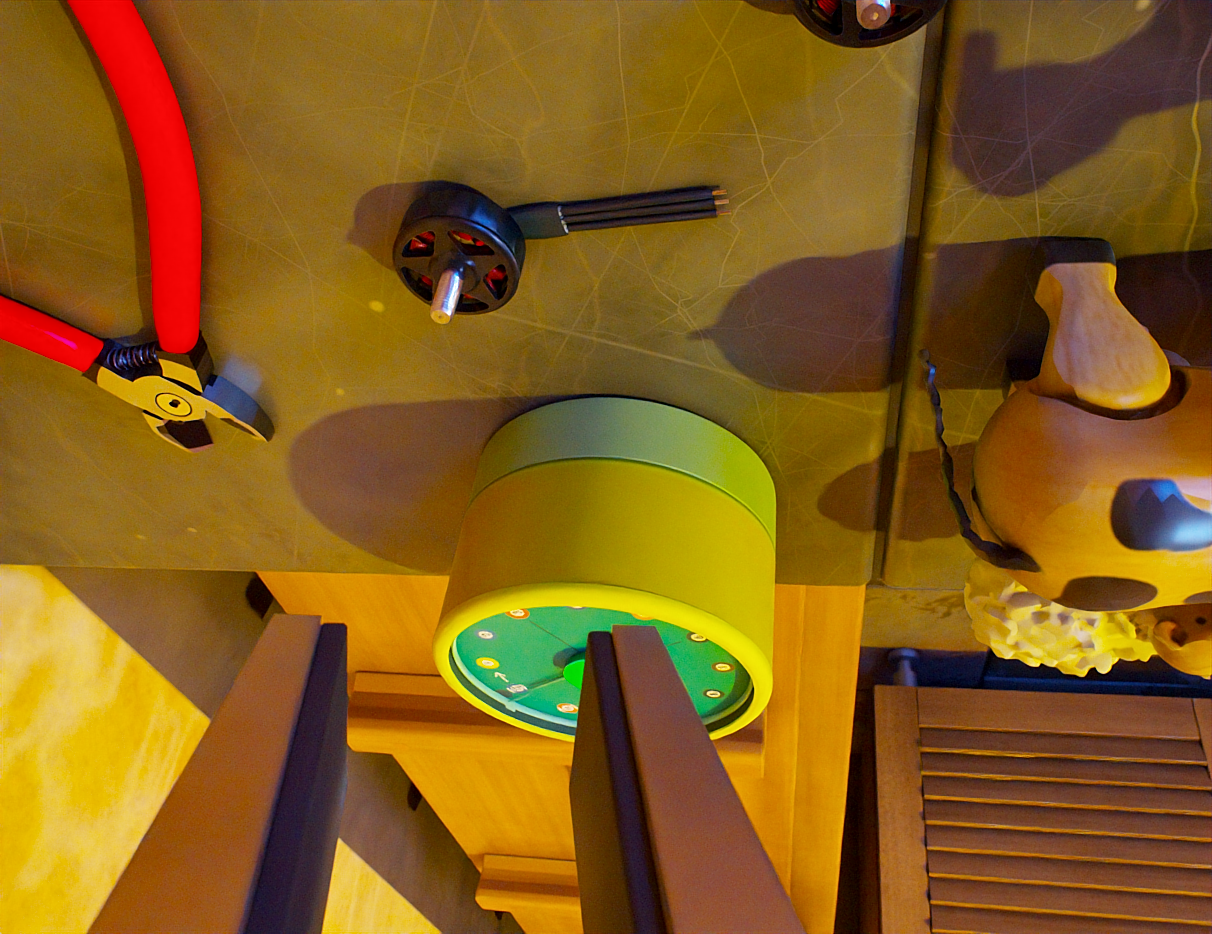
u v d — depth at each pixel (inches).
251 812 2.39
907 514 11.86
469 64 7.87
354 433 11.81
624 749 2.80
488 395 10.99
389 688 20.56
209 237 9.61
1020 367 9.57
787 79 7.67
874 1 6.03
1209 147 7.73
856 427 10.74
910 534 12.17
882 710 52.63
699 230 8.90
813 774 28.80
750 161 8.28
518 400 11.00
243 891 2.19
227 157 8.84
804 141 8.08
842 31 6.75
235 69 8.13
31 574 16.78
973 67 7.43
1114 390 7.52
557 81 7.90
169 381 10.84
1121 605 7.69
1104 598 7.61
